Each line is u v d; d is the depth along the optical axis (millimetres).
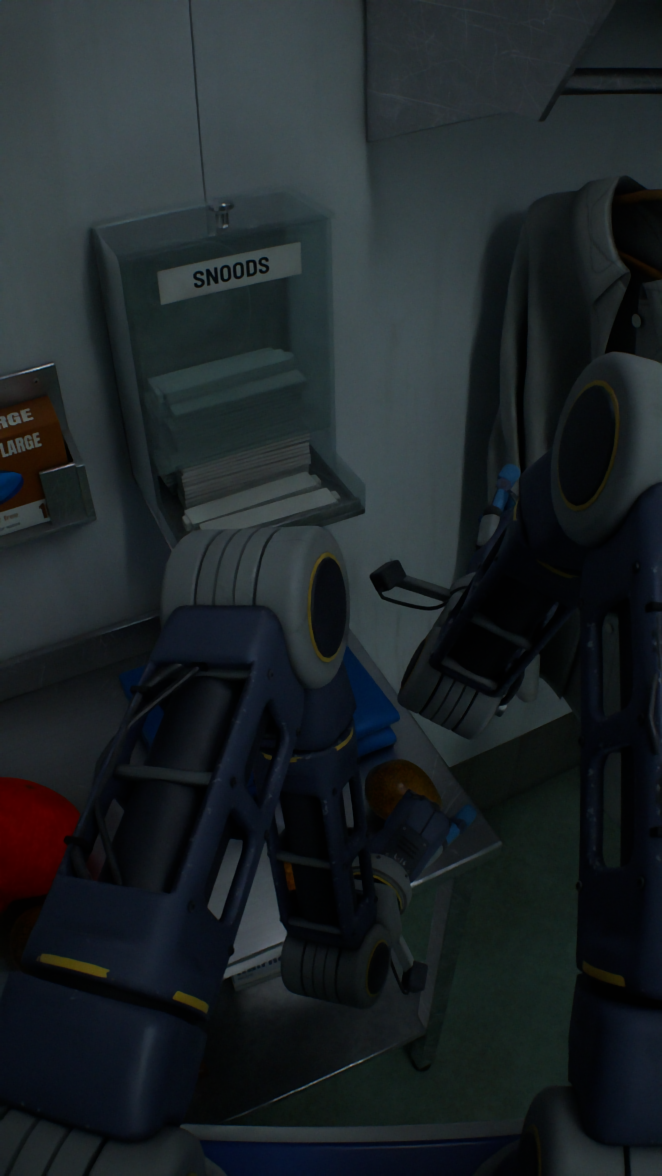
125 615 1212
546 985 1711
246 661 477
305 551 514
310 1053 1394
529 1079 1562
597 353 944
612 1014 321
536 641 603
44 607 1141
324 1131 533
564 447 453
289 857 640
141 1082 336
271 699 483
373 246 1037
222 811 426
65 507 966
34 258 864
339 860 620
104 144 823
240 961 906
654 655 365
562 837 1981
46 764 1103
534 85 660
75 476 948
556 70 629
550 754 2024
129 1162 316
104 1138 330
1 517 944
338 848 617
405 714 1159
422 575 1441
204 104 842
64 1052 342
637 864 344
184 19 776
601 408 415
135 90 802
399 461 1270
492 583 570
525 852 1956
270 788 486
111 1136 326
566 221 948
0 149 778
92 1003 353
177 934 381
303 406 1003
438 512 1369
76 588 1147
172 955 375
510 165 1046
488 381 1253
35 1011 352
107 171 842
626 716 374
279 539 524
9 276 863
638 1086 309
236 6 788
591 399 427
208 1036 1417
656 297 825
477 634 630
